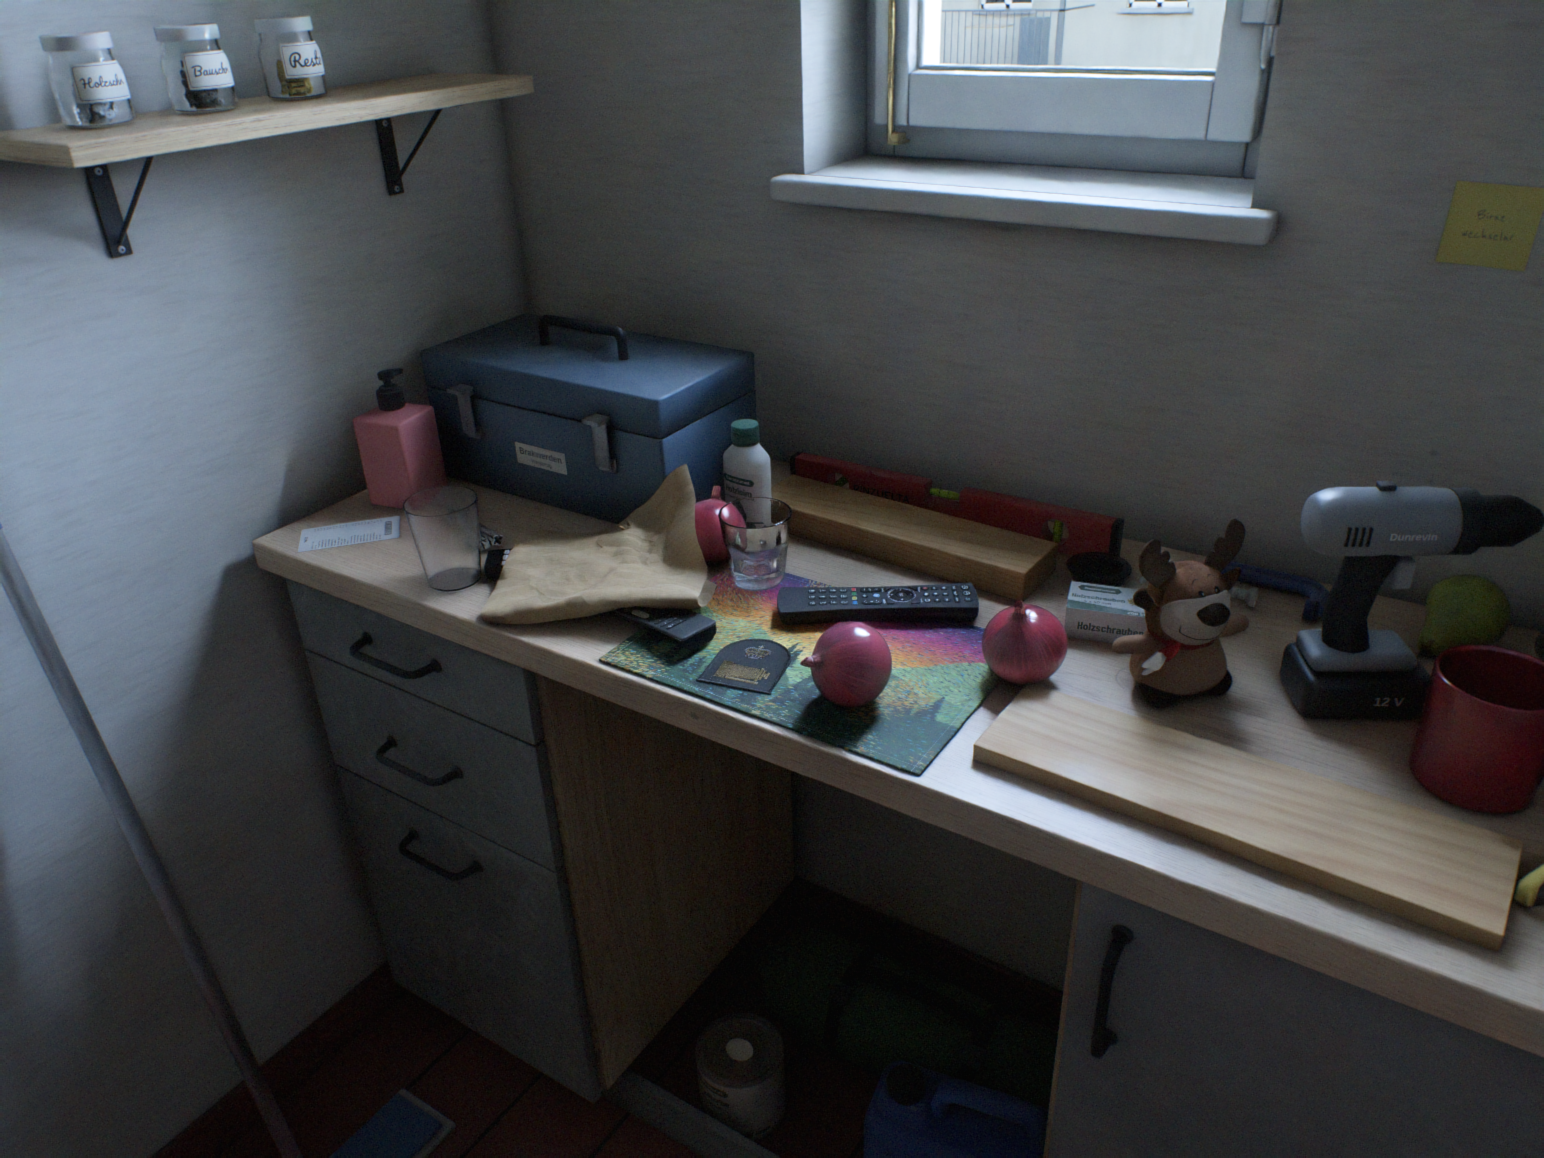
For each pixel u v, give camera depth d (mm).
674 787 1645
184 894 1585
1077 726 1063
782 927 2091
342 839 1801
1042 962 1839
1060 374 1404
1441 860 895
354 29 1487
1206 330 1287
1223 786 981
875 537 1387
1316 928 863
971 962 1912
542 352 1563
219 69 1241
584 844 1493
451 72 1628
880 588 1287
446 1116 1774
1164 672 1099
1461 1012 823
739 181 1542
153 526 1421
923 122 1490
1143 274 1299
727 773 1764
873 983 1761
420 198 1636
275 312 1490
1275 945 887
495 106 1708
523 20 1628
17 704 1335
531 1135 1740
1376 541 1001
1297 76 1136
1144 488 1406
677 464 1446
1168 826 958
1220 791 976
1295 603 1277
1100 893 988
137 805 1493
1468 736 940
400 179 1583
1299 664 1095
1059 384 1411
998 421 1478
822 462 1540
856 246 1486
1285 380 1262
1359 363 1214
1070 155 1440
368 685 1538
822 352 1583
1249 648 1200
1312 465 1284
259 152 1420
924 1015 1708
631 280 1718
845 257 1501
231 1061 1722
